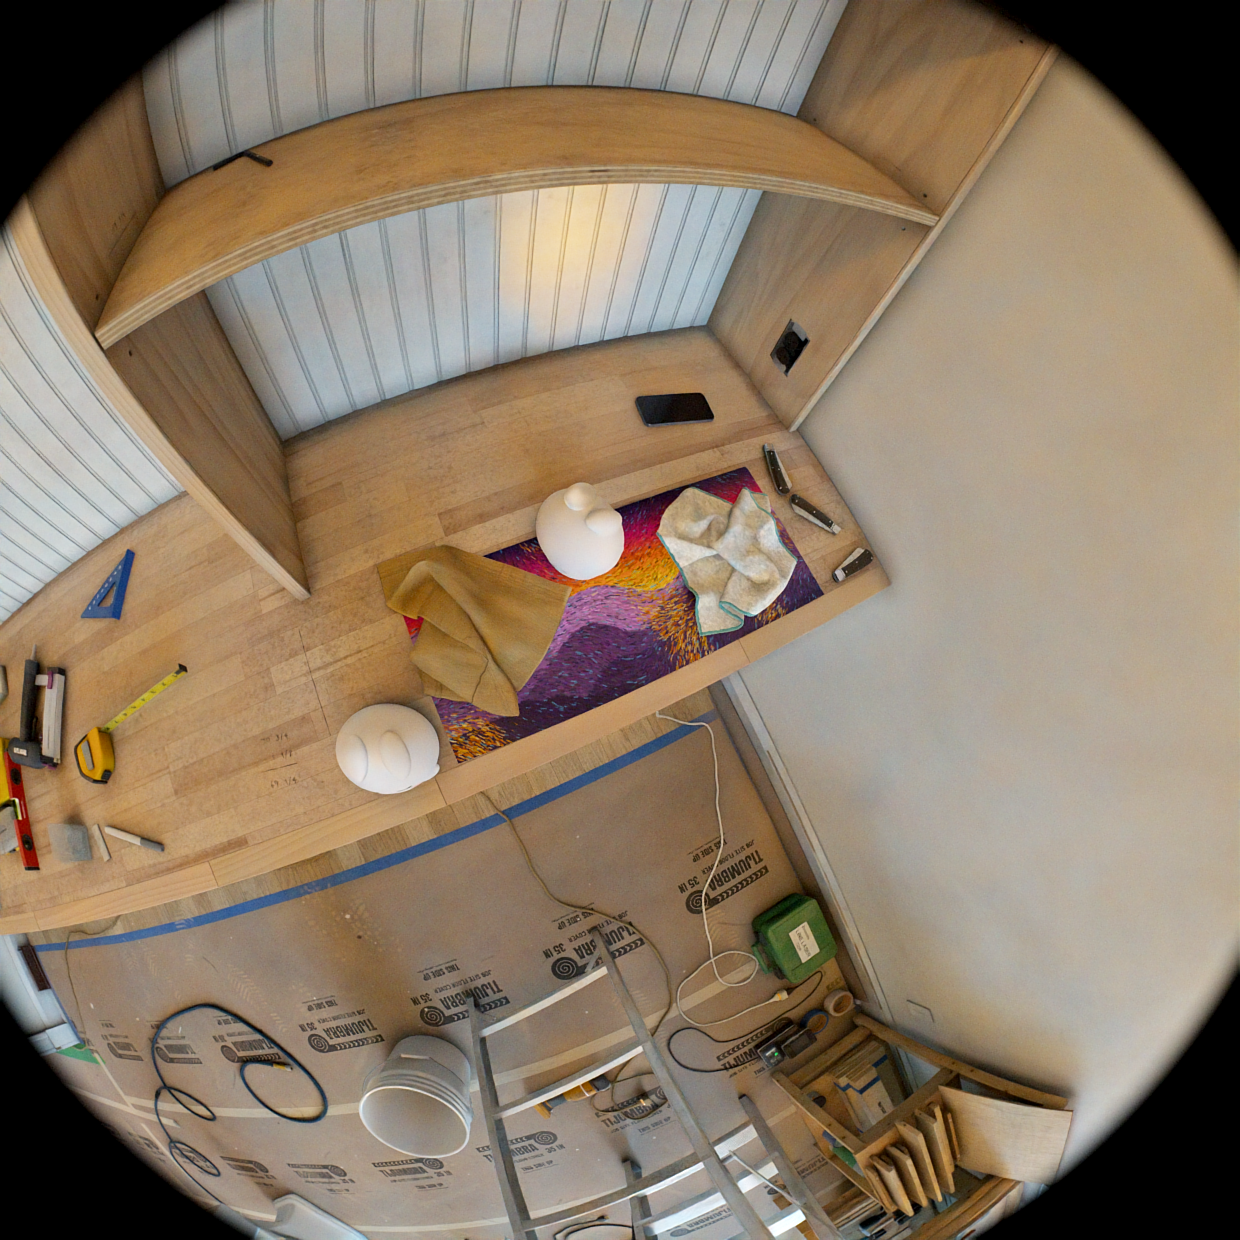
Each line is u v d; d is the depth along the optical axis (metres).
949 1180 0.471
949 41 0.167
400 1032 1.108
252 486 0.485
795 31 0.286
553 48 0.290
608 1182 0.966
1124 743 0.413
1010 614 0.578
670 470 0.781
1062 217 0.252
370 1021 1.101
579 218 0.568
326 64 0.200
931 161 0.341
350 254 0.462
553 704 0.638
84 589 0.538
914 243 0.444
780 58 0.339
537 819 1.424
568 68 0.323
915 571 0.735
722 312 0.859
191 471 0.320
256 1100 0.831
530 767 0.609
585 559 0.611
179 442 0.300
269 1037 0.977
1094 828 0.469
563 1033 1.202
